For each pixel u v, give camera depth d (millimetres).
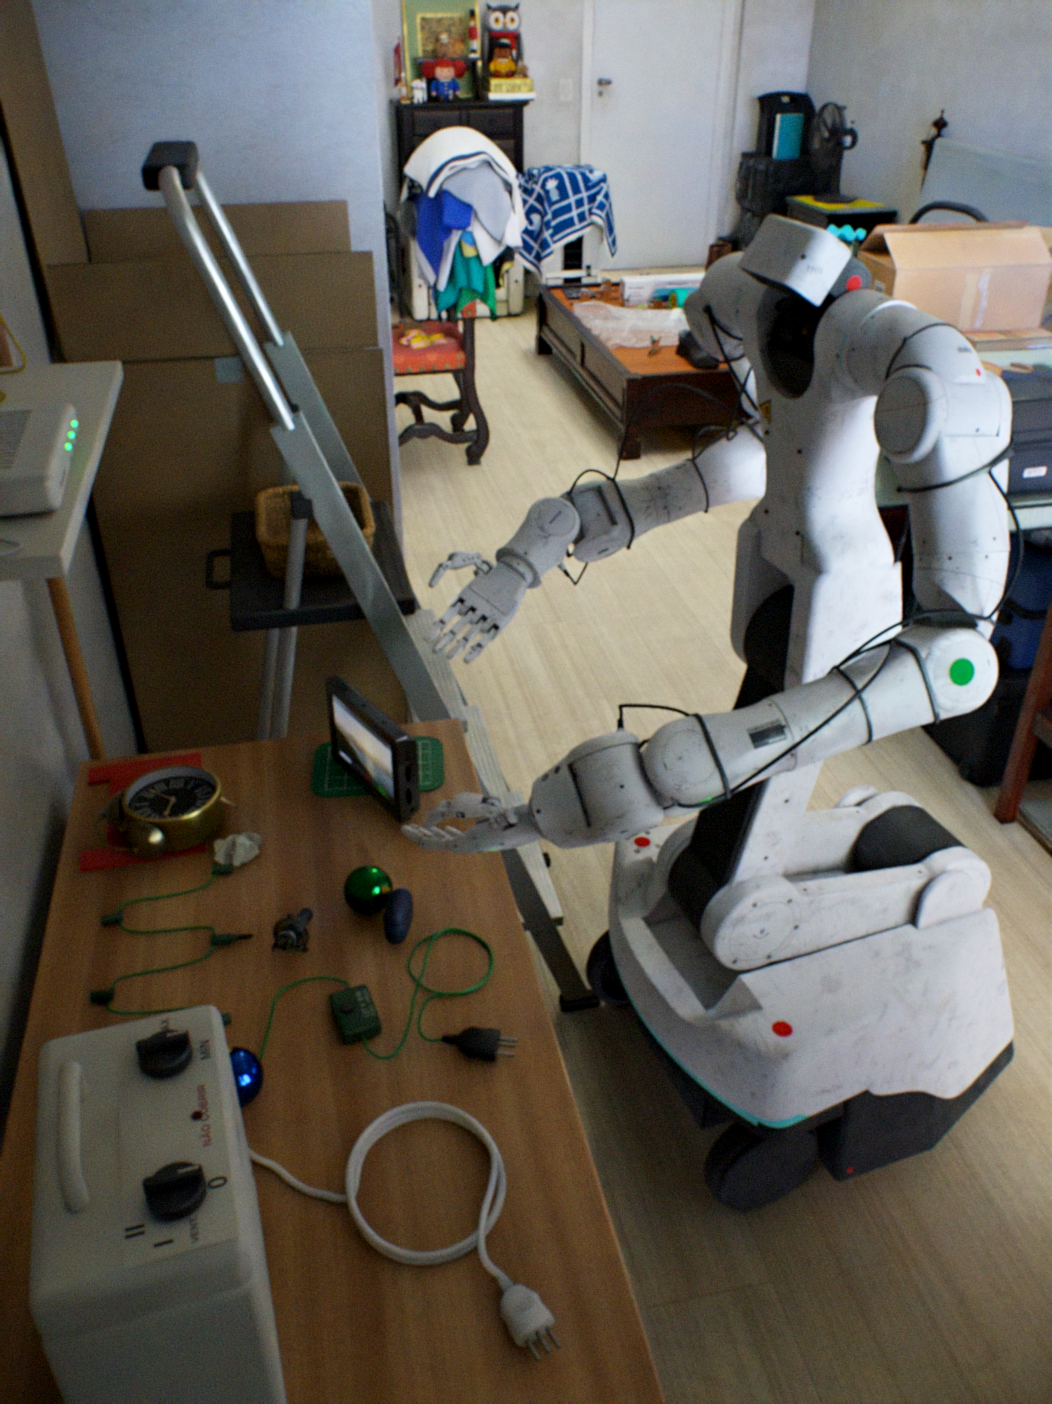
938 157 5654
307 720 2322
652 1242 1772
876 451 1404
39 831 1465
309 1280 968
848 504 1429
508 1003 1228
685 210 7525
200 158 2226
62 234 2010
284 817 1501
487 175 3976
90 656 1930
